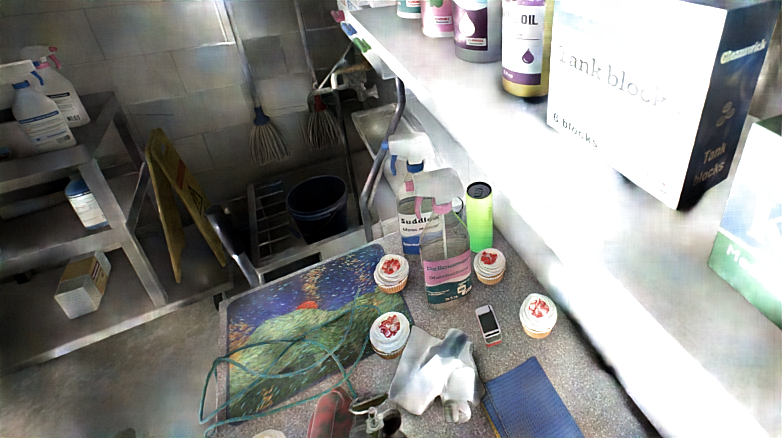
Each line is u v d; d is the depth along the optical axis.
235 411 0.613
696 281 0.211
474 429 0.598
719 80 0.223
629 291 0.205
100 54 1.568
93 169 1.290
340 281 0.817
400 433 0.534
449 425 0.602
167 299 1.592
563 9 0.299
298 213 1.870
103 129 1.418
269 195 1.987
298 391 0.638
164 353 1.570
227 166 1.974
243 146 1.976
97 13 1.518
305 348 0.697
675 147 0.245
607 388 0.648
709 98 0.224
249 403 0.623
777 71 0.345
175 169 1.600
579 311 0.720
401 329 0.684
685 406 0.538
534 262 0.831
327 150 2.213
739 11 0.206
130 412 1.393
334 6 1.945
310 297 0.785
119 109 1.605
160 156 1.506
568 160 0.305
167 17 1.631
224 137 1.916
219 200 2.016
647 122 0.259
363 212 1.192
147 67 1.660
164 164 1.515
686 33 0.221
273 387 0.643
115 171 1.701
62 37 1.494
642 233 0.240
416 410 0.608
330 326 0.733
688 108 0.231
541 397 0.607
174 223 1.704
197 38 1.710
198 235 1.896
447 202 0.677
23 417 1.380
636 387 0.624
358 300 0.779
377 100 1.851
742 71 0.235
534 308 0.723
